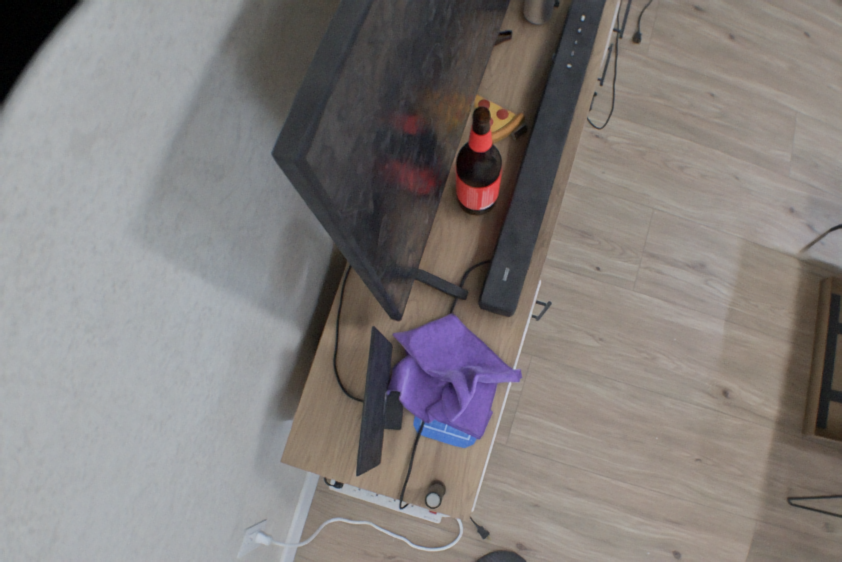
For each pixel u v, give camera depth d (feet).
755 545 4.688
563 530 4.704
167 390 1.983
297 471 4.140
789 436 4.809
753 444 4.800
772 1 5.413
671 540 4.695
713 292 4.969
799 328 4.934
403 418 3.021
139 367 1.758
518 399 4.840
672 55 5.282
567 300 4.951
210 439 2.479
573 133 3.234
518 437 4.799
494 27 2.886
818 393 4.666
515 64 3.292
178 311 1.906
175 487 2.249
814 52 5.331
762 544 4.689
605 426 4.815
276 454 3.520
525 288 3.114
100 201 1.334
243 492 3.105
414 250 2.647
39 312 1.229
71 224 1.253
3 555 1.245
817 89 5.265
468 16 2.148
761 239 5.038
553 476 4.759
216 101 1.704
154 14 1.246
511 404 4.834
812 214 5.078
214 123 1.740
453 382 2.859
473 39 2.419
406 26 1.428
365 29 1.159
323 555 4.666
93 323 1.459
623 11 5.345
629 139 5.152
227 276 2.196
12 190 1.015
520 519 4.713
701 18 5.351
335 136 1.215
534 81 3.277
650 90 5.224
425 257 3.133
